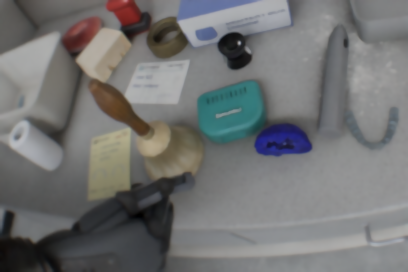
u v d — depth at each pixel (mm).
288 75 405
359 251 931
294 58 422
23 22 600
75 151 371
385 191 283
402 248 905
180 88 420
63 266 121
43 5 609
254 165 328
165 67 452
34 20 638
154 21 537
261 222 283
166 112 396
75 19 605
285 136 305
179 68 446
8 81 445
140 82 440
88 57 445
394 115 338
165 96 414
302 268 922
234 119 341
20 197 323
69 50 508
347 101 363
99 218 152
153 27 485
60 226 448
